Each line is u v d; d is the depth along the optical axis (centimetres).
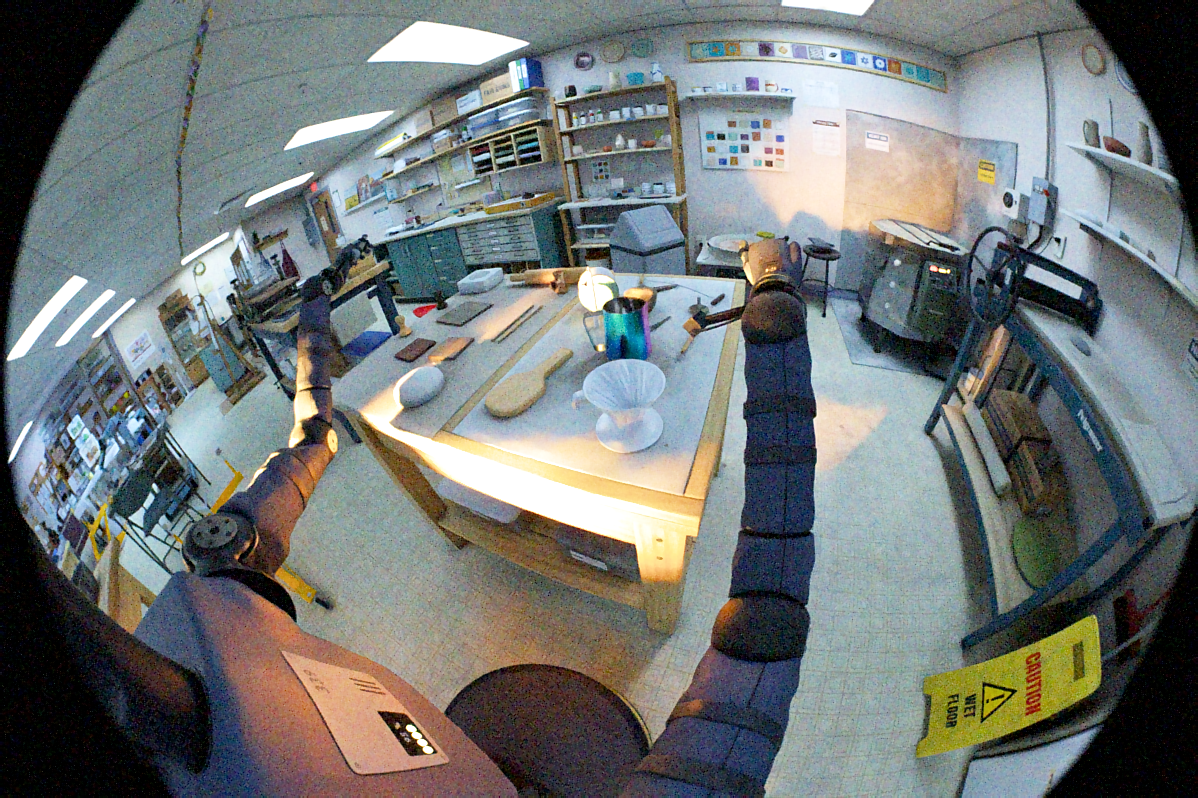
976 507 74.7
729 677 18.6
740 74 180.6
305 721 8.1
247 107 83.2
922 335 158.8
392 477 96.9
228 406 261.0
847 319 226.7
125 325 184.4
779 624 21.5
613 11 143.0
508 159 264.4
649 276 105.7
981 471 82.7
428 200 355.8
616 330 63.1
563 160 253.6
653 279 103.0
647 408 46.1
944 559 80.1
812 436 27.9
